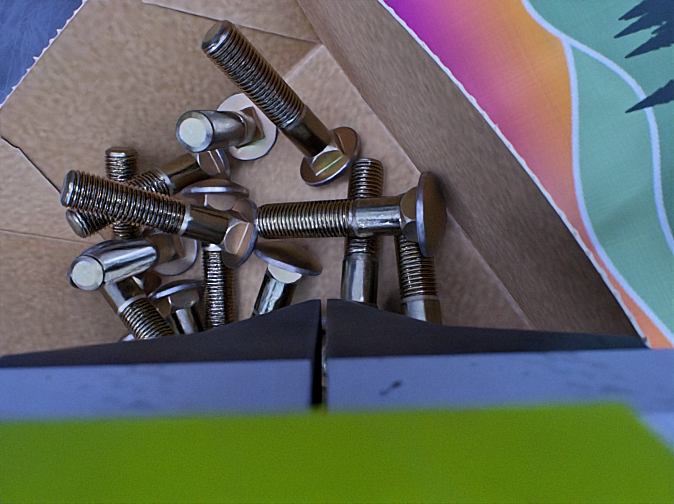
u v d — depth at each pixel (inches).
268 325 2.95
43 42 9.61
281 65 6.77
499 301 5.43
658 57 5.02
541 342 2.26
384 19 3.82
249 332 2.72
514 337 2.35
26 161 6.22
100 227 5.98
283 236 5.73
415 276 5.33
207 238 5.83
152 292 6.57
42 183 6.57
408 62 3.95
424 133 4.76
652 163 4.96
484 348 2.22
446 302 5.69
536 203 3.23
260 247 5.89
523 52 5.61
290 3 6.02
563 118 5.36
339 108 6.55
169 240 6.93
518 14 5.68
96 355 2.24
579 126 5.28
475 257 5.59
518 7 5.69
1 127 5.78
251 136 6.45
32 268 6.86
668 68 4.97
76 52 5.53
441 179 5.21
